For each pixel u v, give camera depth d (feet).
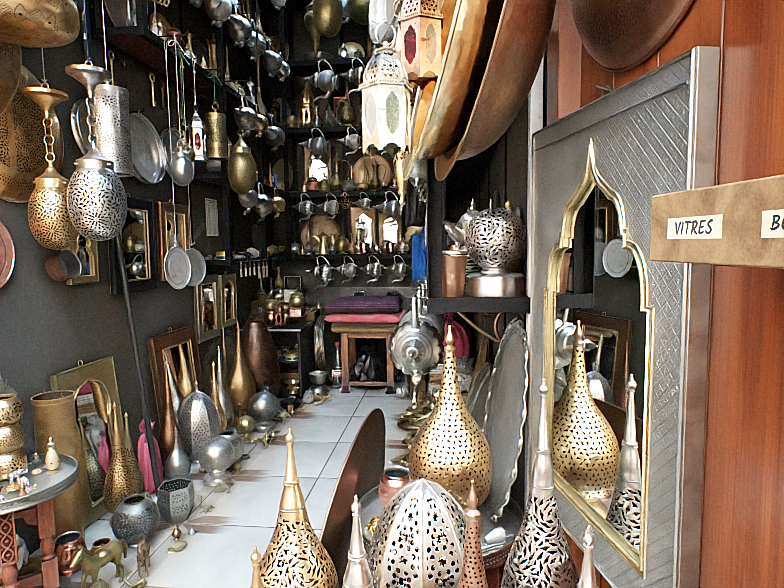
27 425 5.585
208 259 9.171
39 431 5.361
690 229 1.260
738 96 1.589
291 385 10.795
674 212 1.324
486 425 4.004
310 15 11.732
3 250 5.251
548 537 2.388
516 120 4.607
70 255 6.021
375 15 5.352
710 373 1.742
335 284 13.362
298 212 13.252
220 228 10.326
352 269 12.276
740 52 1.577
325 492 6.921
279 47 12.874
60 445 5.420
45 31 4.451
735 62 1.599
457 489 3.142
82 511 5.703
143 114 7.734
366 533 3.398
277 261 13.466
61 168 6.091
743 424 1.597
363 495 3.808
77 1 6.365
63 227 5.644
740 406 1.608
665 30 1.905
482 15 1.908
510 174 5.070
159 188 8.154
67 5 4.464
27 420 5.585
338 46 12.785
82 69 4.939
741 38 1.572
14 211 5.429
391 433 9.034
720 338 1.690
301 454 8.187
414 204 10.946
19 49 5.273
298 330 10.923
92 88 5.114
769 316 1.487
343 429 9.262
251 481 7.274
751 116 1.539
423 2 2.659
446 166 2.454
